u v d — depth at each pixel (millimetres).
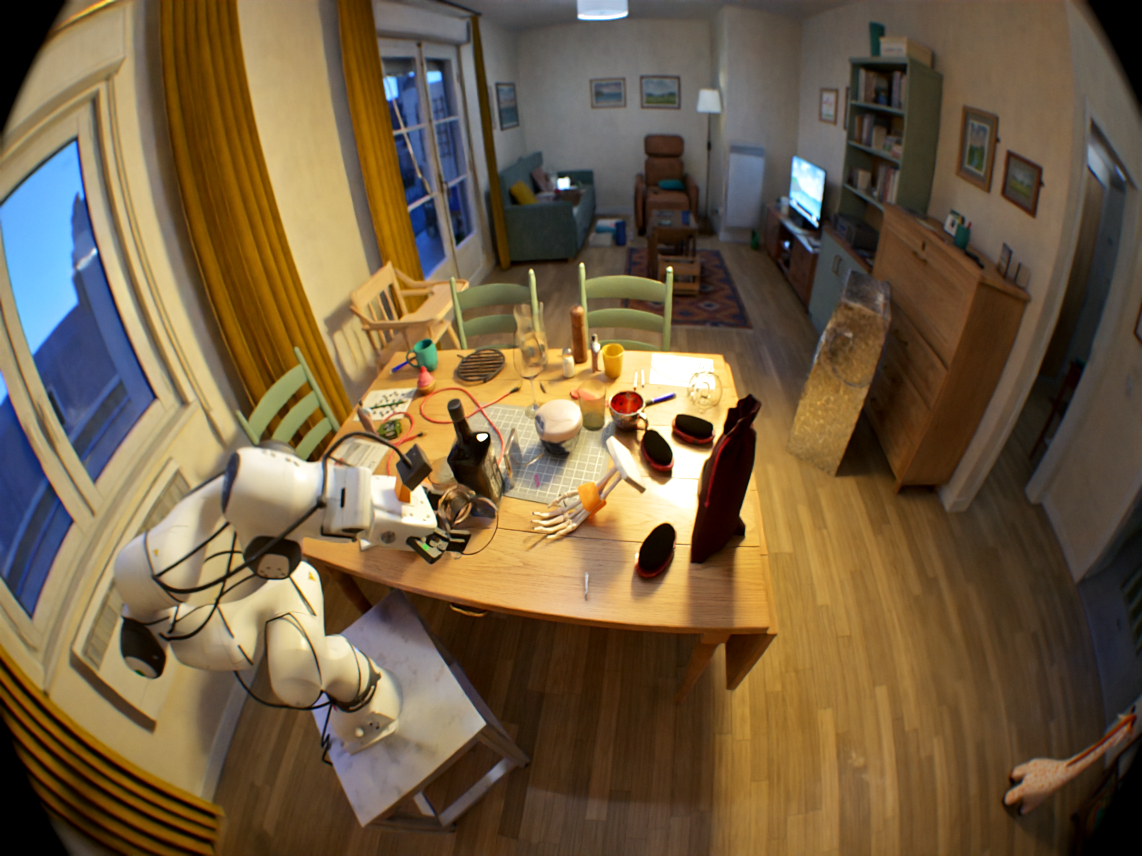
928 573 1301
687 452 985
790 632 1300
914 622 1172
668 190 4407
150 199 670
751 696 1163
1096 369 697
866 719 981
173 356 916
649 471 953
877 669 1097
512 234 3908
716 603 700
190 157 732
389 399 1258
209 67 640
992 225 1010
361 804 566
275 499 350
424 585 776
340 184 1762
